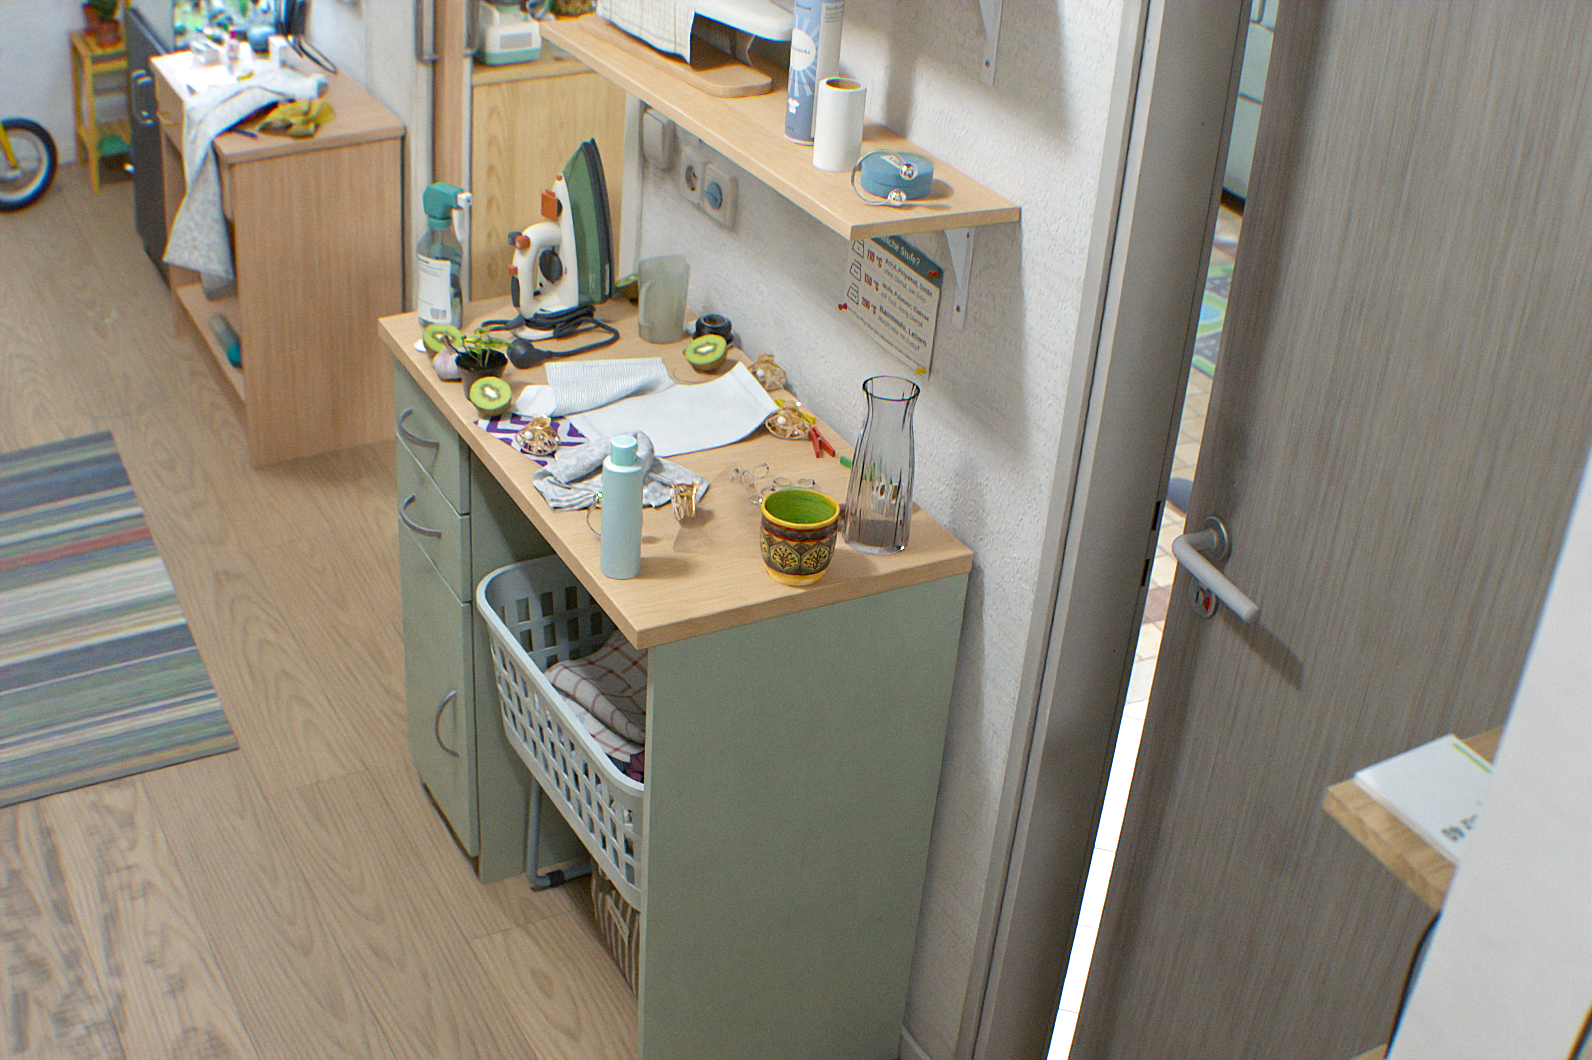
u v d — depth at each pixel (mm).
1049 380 2116
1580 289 1572
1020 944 2529
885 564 2279
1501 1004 1067
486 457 2445
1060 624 2221
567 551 2263
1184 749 2333
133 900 2994
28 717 3348
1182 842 2379
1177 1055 2488
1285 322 1973
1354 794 1229
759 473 2434
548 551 2788
